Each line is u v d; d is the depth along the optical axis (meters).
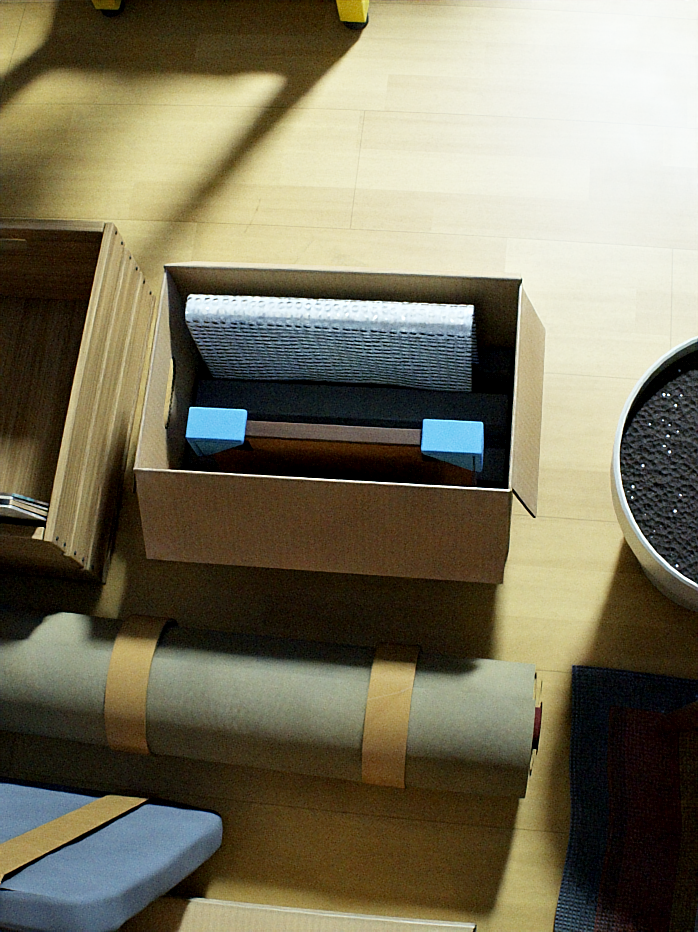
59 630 1.520
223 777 1.574
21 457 1.709
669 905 1.466
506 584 1.614
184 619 1.641
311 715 1.443
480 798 1.535
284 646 1.501
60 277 1.703
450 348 1.493
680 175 1.766
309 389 1.628
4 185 1.872
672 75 1.818
